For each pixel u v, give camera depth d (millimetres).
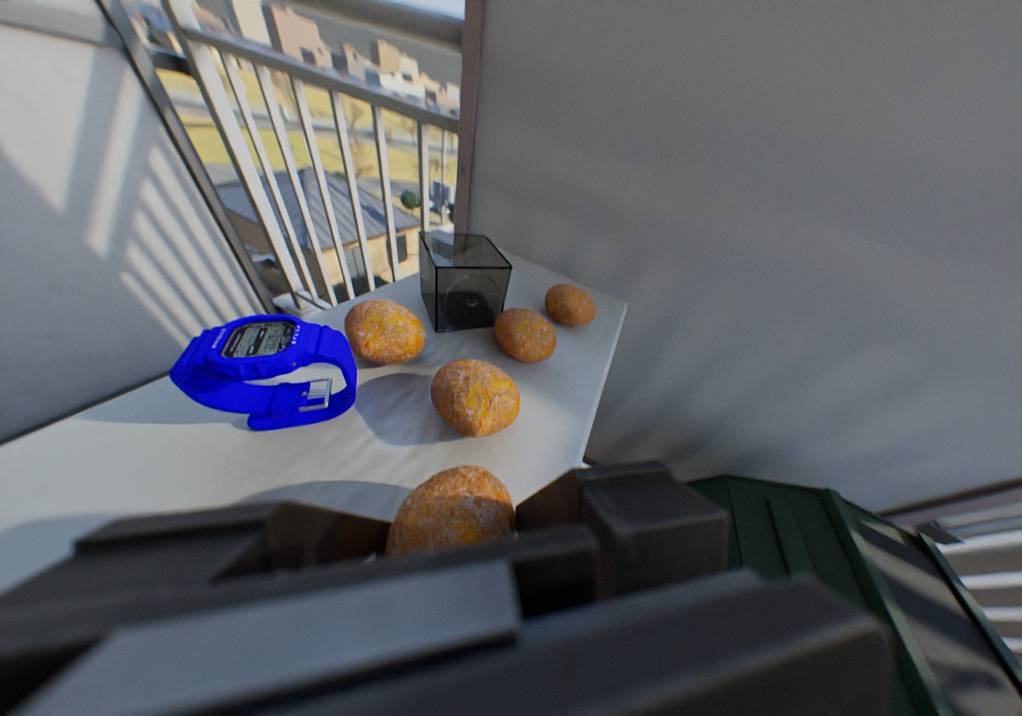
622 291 488
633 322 513
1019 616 541
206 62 653
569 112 378
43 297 648
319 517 60
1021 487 389
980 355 338
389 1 413
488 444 194
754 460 569
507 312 257
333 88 532
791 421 488
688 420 584
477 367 186
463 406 168
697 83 313
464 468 123
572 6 321
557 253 501
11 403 675
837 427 460
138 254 745
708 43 294
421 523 98
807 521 398
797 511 412
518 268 434
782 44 274
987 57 234
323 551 62
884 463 459
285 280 1058
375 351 195
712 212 372
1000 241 284
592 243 464
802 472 536
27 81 528
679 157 355
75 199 627
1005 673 284
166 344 879
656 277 450
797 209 335
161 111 667
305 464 157
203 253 859
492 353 268
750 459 572
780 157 317
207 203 817
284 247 981
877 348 377
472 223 543
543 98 382
